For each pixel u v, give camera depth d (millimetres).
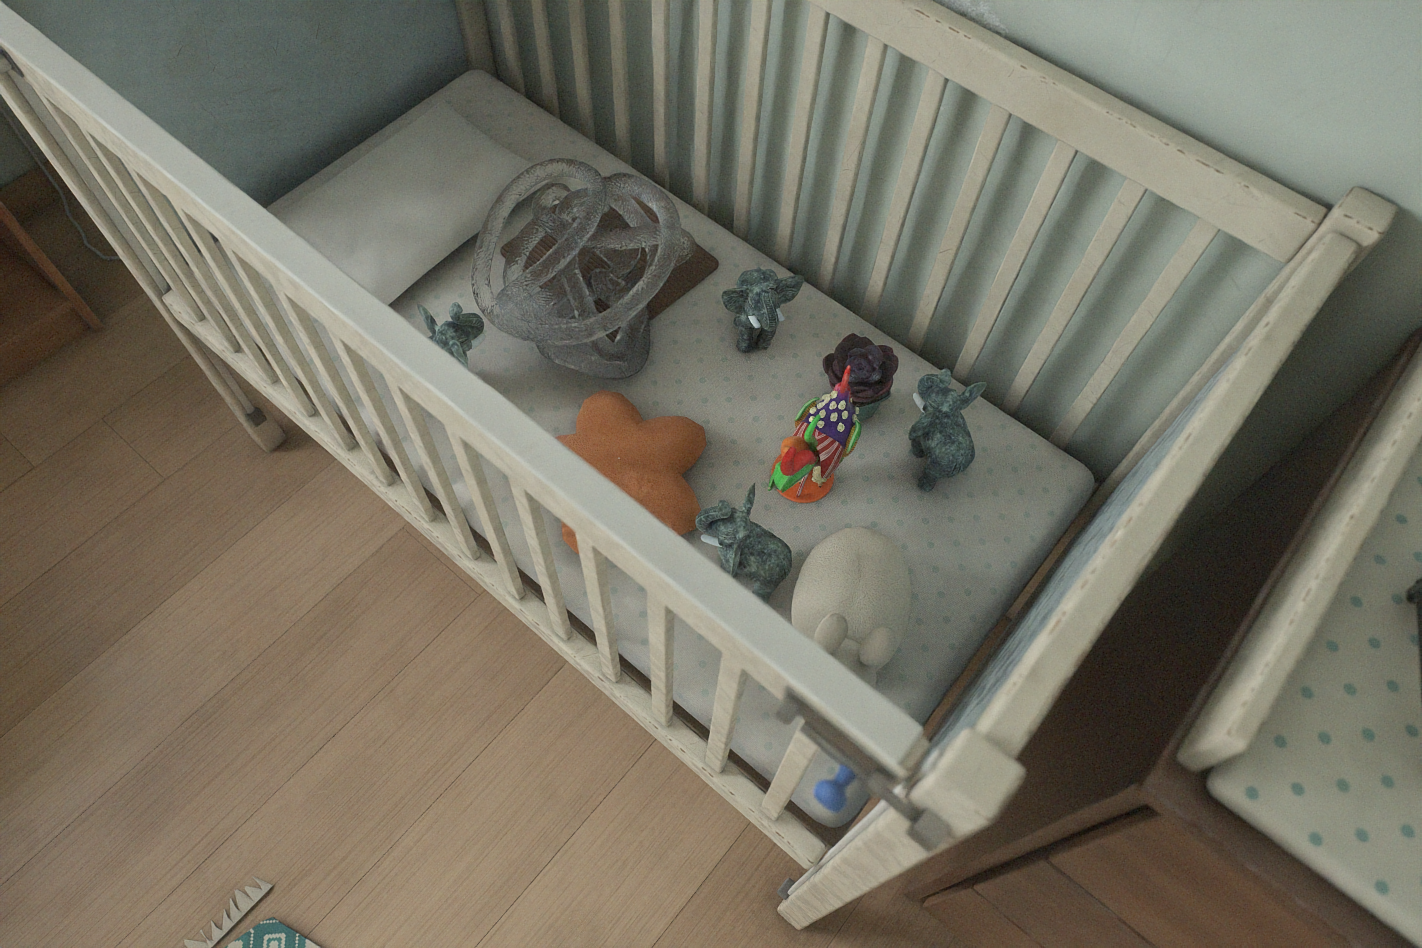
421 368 750
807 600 1007
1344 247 818
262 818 1456
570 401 1252
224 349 1317
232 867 1422
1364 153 820
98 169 1093
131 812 1454
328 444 1258
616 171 1448
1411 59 751
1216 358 1002
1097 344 1163
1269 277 955
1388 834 640
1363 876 627
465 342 1166
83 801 1459
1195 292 1023
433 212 1337
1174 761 682
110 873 1413
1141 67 897
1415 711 681
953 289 1263
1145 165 914
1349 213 817
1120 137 912
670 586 685
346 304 777
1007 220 1125
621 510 697
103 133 899
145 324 1878
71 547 1653
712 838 1463
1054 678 631
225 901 1400
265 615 1607
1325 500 787
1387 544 743
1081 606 655
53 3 1052
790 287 1228
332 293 782
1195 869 715
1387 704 682
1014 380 1252
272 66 1306
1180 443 725
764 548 1058
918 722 1081
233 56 1253
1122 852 780
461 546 1167
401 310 1313
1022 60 933
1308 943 677
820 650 652
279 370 1175
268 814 1459
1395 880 627
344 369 1264
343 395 1045
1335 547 684
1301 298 790
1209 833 660
